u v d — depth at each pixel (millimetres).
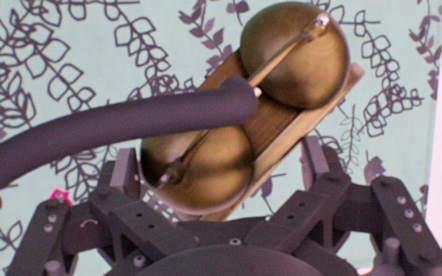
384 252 228
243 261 178
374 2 652
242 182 300
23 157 103
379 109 672
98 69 553
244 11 598
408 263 217
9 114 530
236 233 237
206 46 589
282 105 309
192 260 179
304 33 286
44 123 105
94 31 548
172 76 580
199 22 583
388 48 666
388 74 670
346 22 642
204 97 107
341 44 301
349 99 656
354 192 265
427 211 716
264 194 632
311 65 293
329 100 307
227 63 311
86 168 561
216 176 291
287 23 295
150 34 567
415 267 214
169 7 570
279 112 308
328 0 631
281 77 294
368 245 690
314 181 274
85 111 105
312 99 300
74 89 548
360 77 334
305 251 226
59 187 554
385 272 224
